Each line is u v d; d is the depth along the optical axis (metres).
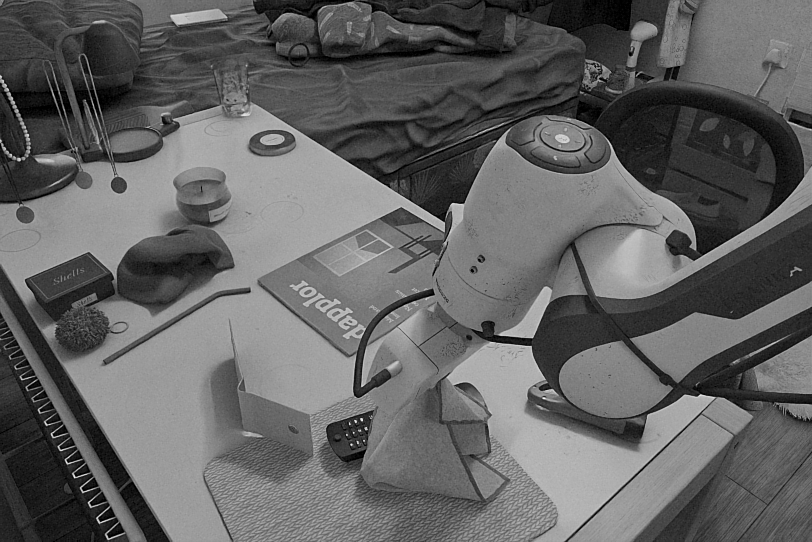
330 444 0.729
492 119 2.356
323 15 2.222
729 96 1.221
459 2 2.343
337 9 2.218
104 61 1.168
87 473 0.781
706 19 2.661
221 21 2.588
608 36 3.024
